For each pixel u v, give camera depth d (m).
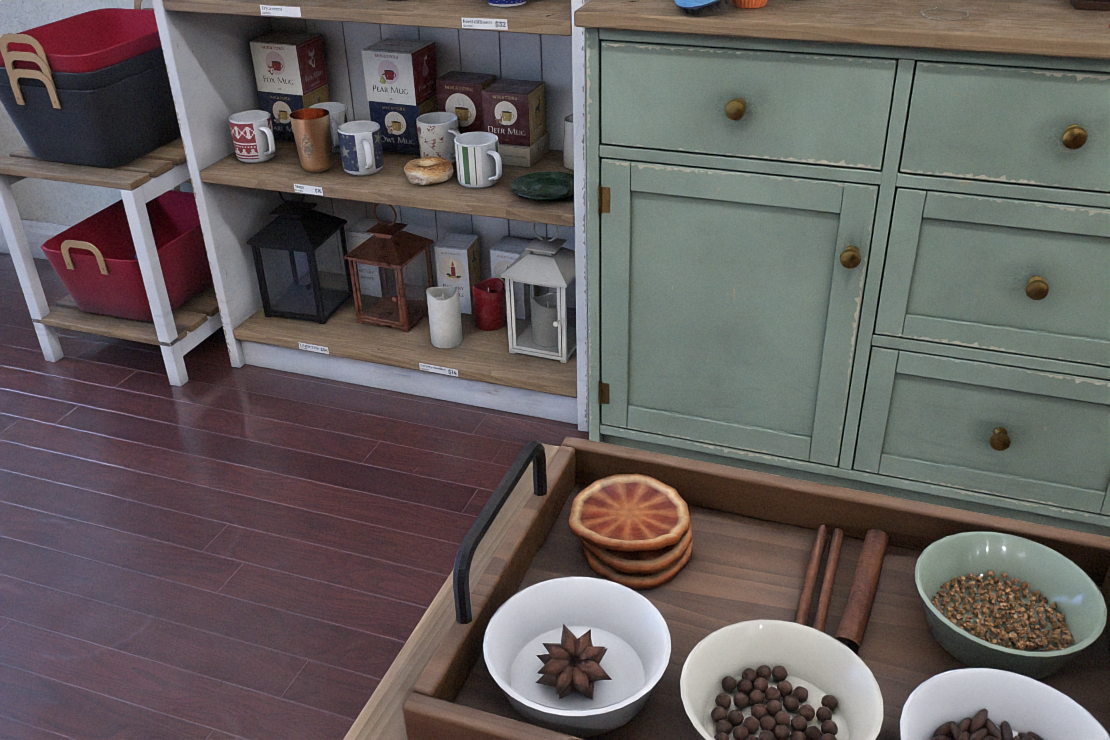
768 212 1.622
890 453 1.764
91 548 1.835
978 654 0.420
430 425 2.143
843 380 1.717
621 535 0.477
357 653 1.608
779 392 1.778
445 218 2.359
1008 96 1.414
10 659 1.614
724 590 0.476
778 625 0.424
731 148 1.583
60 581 1.764
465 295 2.323
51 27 2.205
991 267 1.546
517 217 1.914
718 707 0.406
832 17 1.464
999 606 0.454
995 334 1.588
